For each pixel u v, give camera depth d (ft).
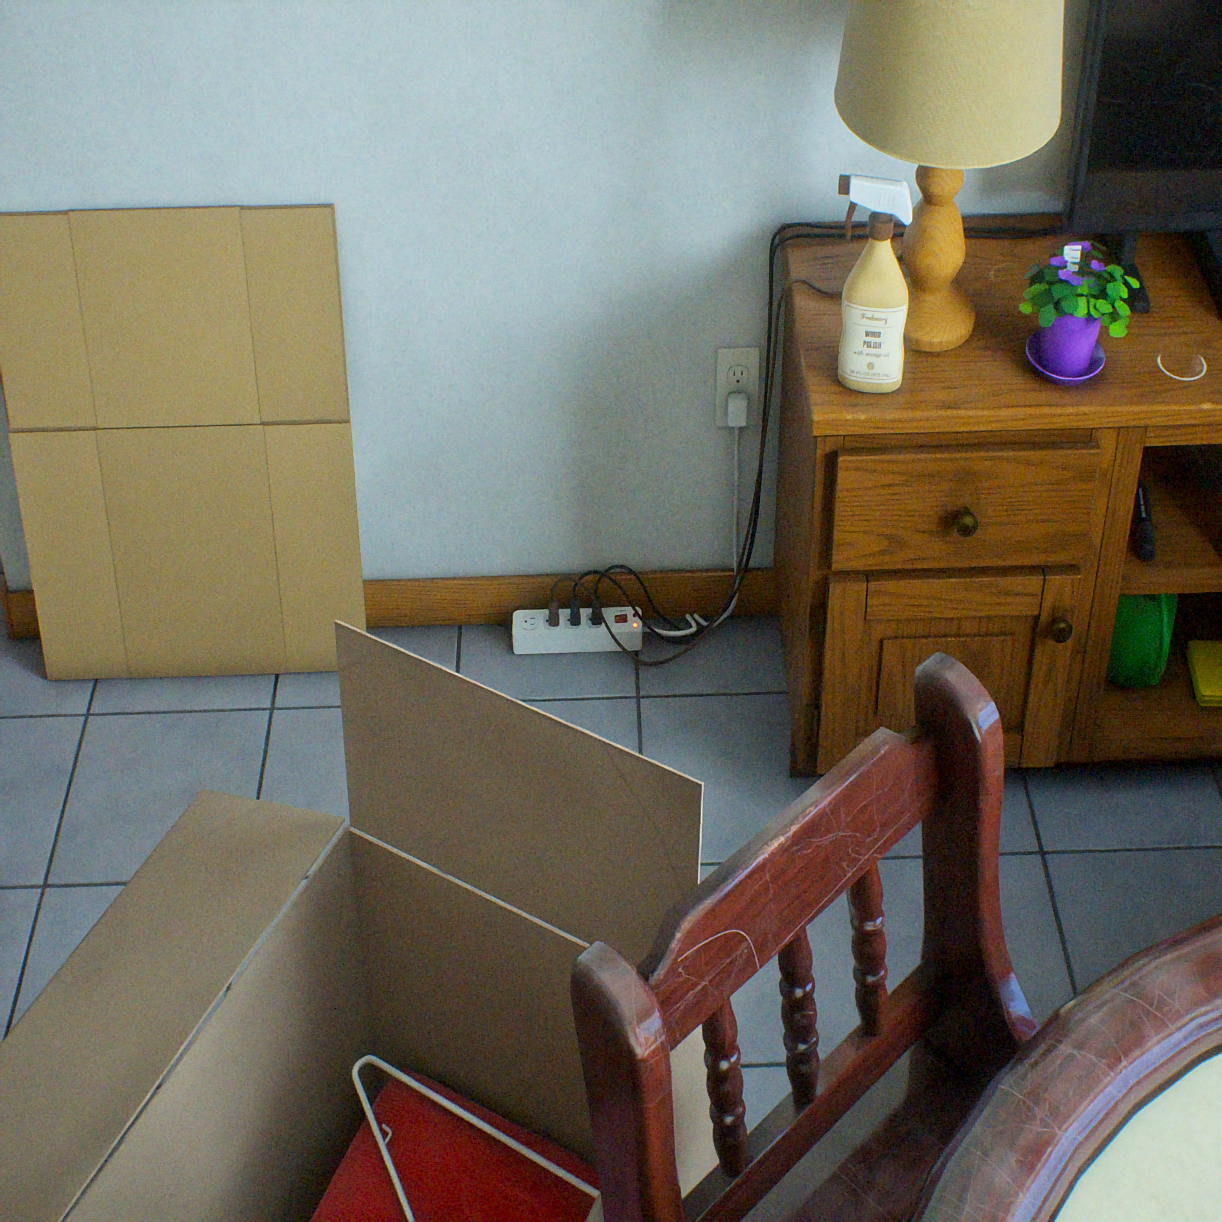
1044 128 7.310
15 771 9.185
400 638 9.844
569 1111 7.088
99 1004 6.513
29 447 9.080
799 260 8.475
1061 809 8.960
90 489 9.184
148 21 8.169
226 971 6.461
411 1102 7.142
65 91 8.324
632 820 6.168
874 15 7.160
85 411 9.012
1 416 9.189
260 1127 6.839
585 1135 7.109
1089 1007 4.790
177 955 6.600
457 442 9.356
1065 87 8.474
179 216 8.623
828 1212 5.563
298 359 8.935
